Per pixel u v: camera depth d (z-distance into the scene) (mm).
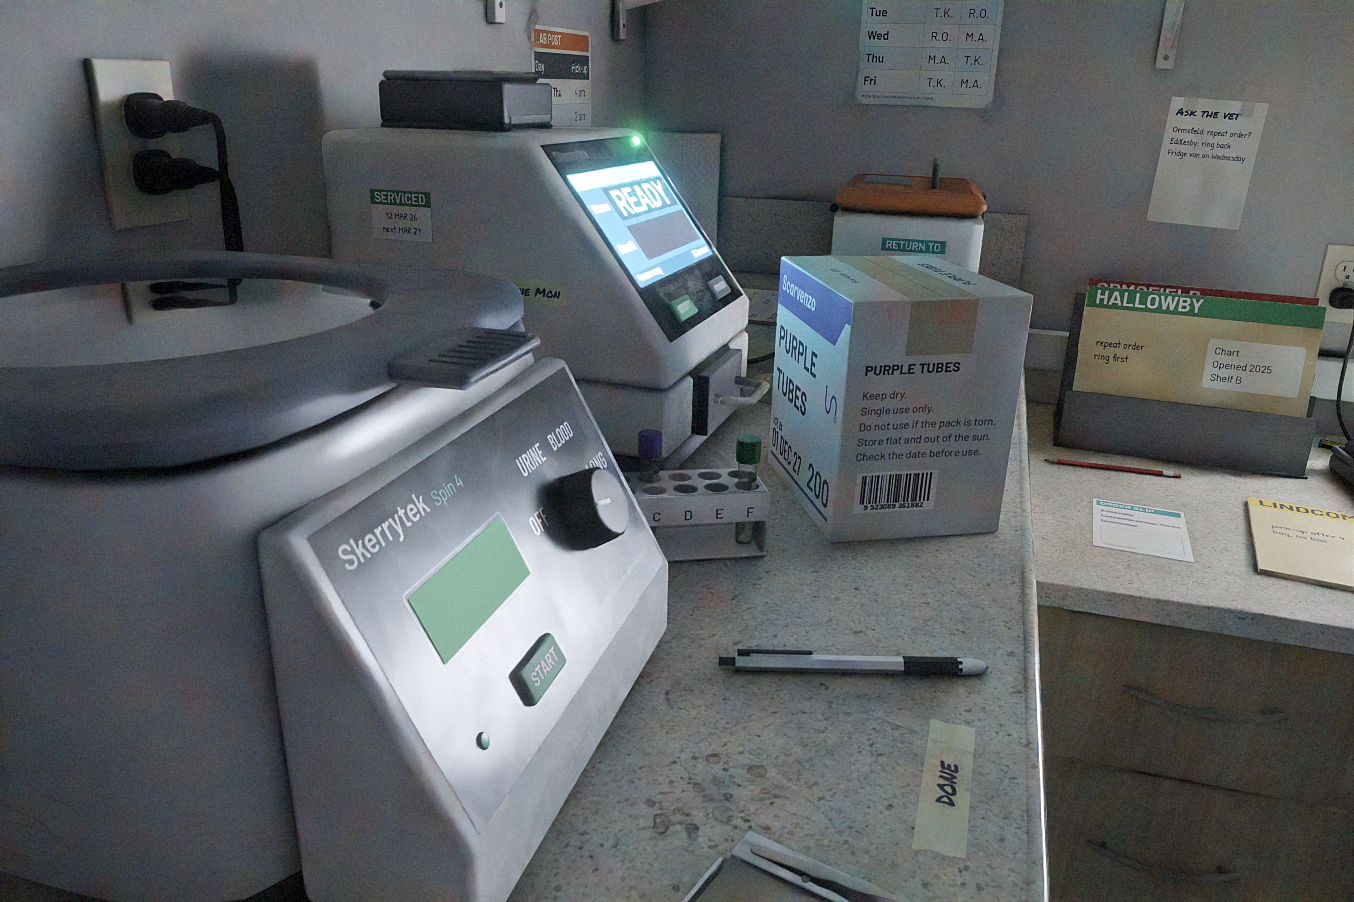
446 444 403
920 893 395
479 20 1130
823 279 705
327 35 882
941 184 1373
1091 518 1186
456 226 762
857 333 651
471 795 343
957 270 744
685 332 779
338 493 345
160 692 322
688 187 1560
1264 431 1324
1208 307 1343
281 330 411
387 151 762
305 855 357
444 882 341
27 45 610
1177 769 1108
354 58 924
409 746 327
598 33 1458
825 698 522
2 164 605
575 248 734
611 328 744
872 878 402
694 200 1569
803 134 1616
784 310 783
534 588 421
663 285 789
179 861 346
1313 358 1308
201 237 772
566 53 1358
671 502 649
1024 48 1476
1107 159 1489
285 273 542
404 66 1002
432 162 751
